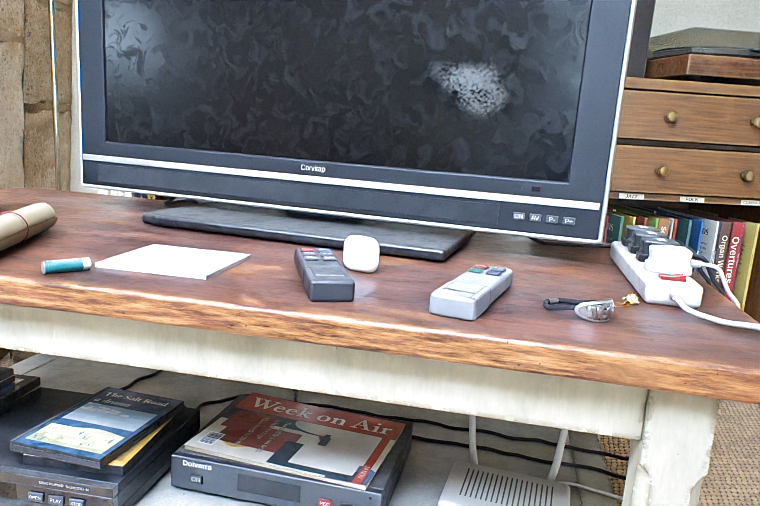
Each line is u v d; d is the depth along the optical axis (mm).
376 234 1001
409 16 981
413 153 1014
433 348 624
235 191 1111
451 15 963
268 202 1098
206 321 666
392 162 1027
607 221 1808
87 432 893
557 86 936
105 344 738
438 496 951
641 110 1717
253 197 1103
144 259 801
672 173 1763
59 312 742
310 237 972
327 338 643
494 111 968
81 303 690
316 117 1051
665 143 1777
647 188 1763
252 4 1051
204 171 1122
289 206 1089
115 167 1174
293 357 696
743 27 2196
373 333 633
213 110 1104
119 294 680
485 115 972
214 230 1019
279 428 995
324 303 682
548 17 924
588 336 632
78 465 849
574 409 647
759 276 1917
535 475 1028
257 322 655
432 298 663
